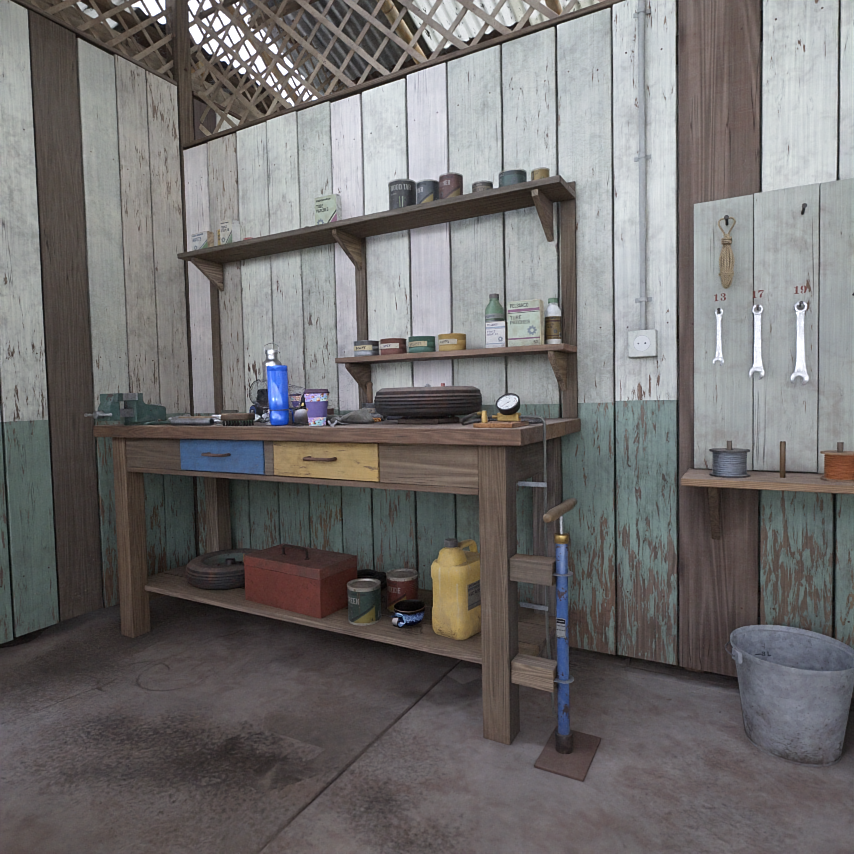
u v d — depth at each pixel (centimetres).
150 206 276.9
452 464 163.1
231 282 279.9
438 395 175.7
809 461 168.9
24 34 228.6
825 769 145.6
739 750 154.1
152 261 277.9
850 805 132.9
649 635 195.0
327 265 251.7
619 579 198.8
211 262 274.3
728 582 182.7
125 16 279.6
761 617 178.8
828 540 169.5
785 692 146.3
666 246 186.4
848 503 166.8
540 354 208.2
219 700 186.0
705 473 174.2
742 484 158.7
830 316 164.7
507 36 208.0
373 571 235.1
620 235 193.0
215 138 281.3
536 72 203.7
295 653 219.1
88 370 251.1
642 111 185.7
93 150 252.8
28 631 230.4
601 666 203.1
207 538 278.1
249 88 349.0
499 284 214.3
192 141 287.7
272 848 124.2
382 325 239.8
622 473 196.6
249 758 155.4
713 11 176.8
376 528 246.3
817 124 165.7
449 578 179.0
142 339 273.4
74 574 246.1
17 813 136.6
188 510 296.1
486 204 202.0
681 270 184.7
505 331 199.1
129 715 178.3
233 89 275.8
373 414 232.8
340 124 244.7
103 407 219.2
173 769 151.6
